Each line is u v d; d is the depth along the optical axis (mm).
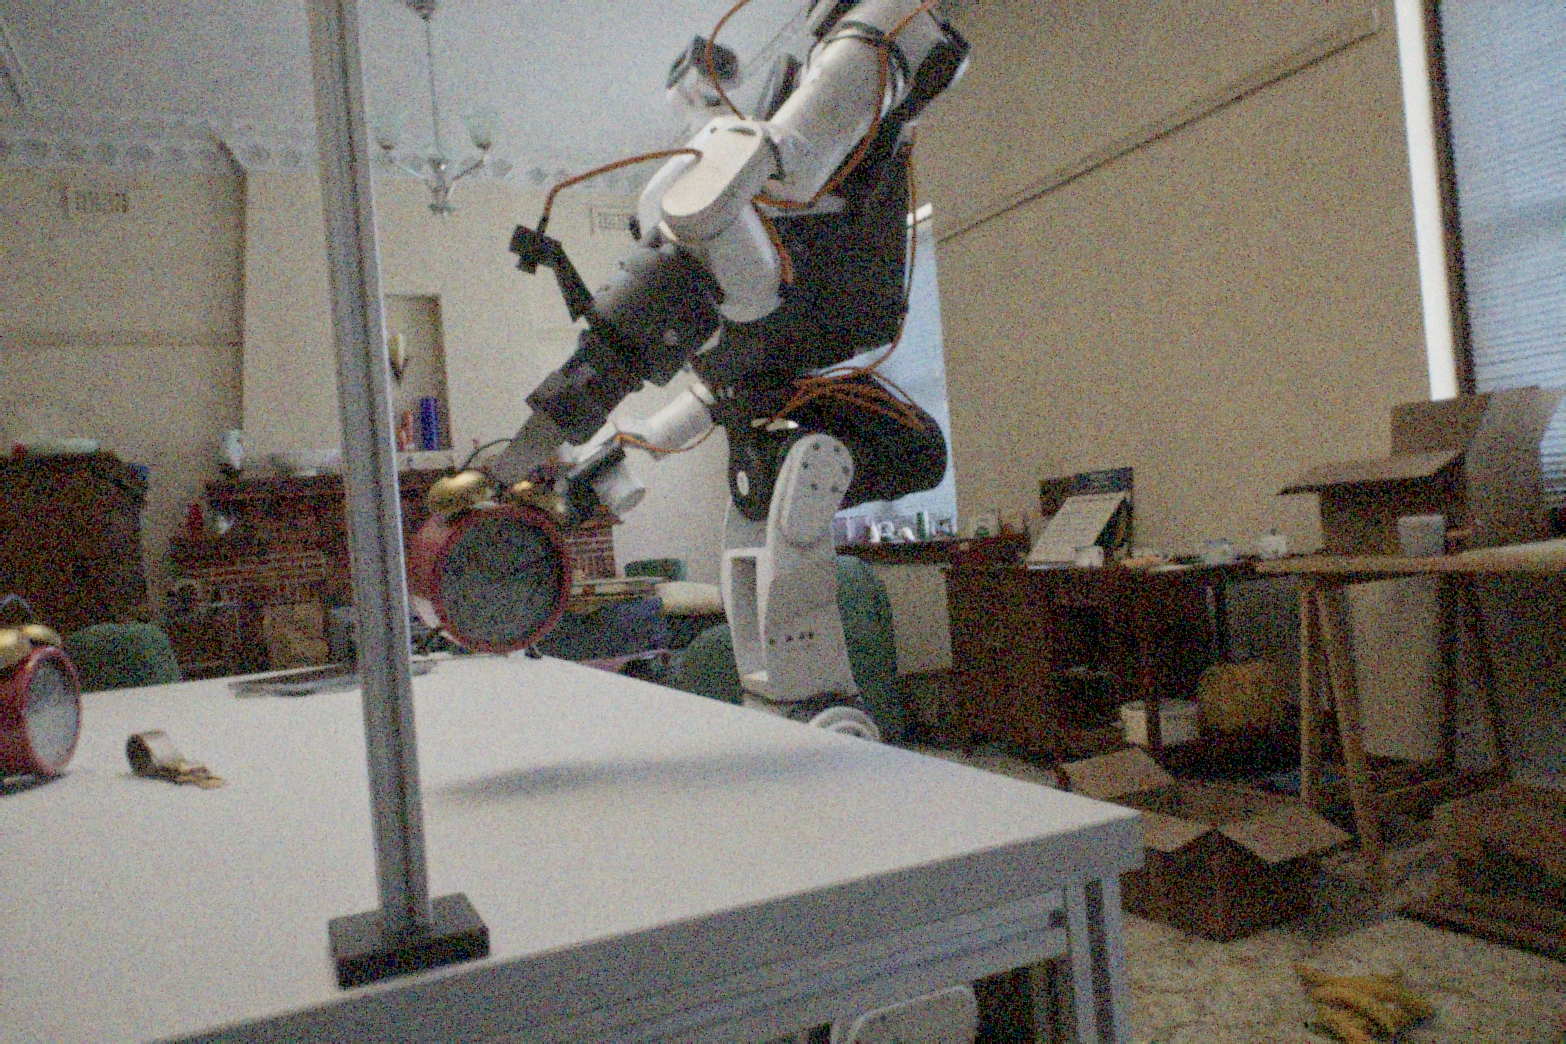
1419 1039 1870
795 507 1396
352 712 1321
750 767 820
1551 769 2775
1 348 5444
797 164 906
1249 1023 1976
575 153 6365
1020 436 4567
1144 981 2185
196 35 4614
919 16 969
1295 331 3353
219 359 5831
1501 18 2875
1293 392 3374
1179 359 3771
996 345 4668
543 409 876
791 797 717
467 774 884
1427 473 2376
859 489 1484
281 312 5870
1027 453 4534
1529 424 2486
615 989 492
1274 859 2240
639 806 728
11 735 965
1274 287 3409
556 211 6597
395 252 6118
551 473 6241
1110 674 3639
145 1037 423
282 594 5690
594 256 6678
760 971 531
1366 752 3237
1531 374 2858
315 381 5922
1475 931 2250
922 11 962
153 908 591
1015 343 4554
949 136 4862
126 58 4763
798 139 902
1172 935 2403
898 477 1508
